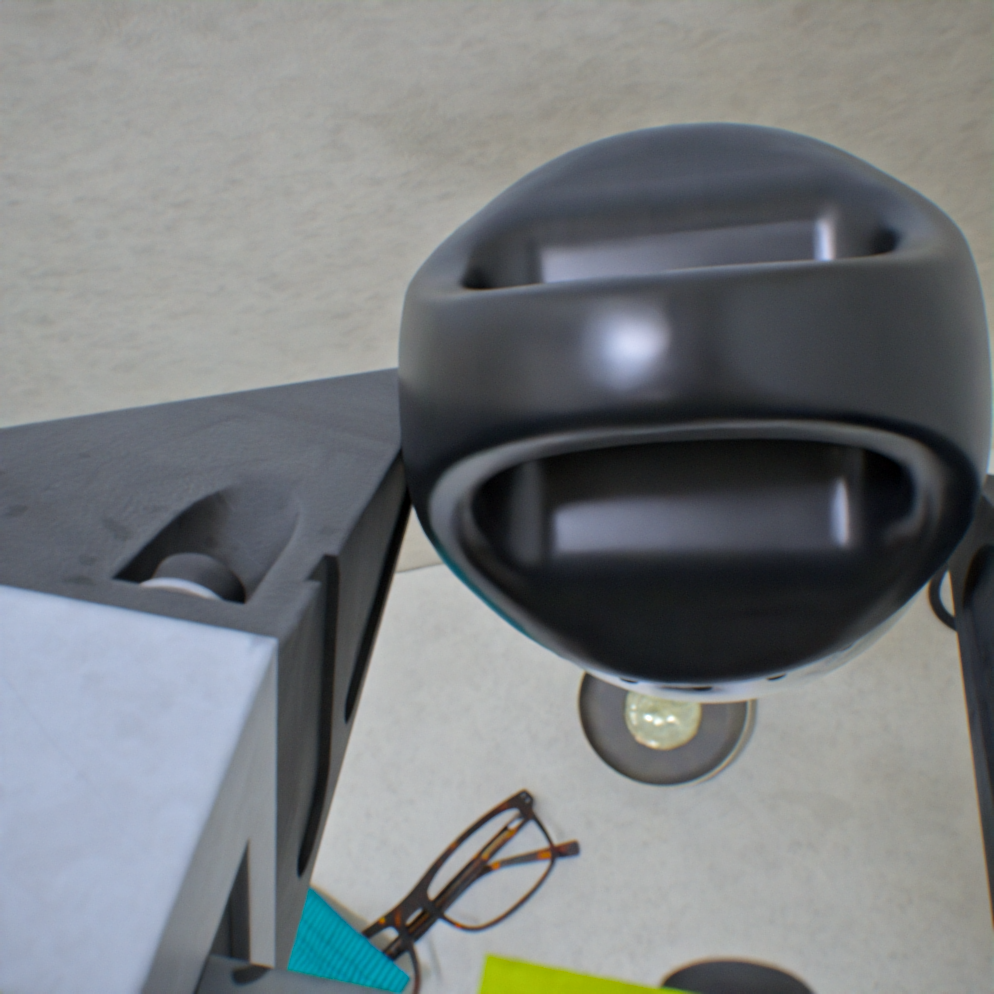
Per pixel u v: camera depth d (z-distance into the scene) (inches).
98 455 3.29
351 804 21.69
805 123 14.25
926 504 3.34
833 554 3.65
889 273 2.87
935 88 14.06
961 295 3.10
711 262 3.74
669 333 2.73
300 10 11.81
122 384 16.85
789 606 3.75
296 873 3.23
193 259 14.78
